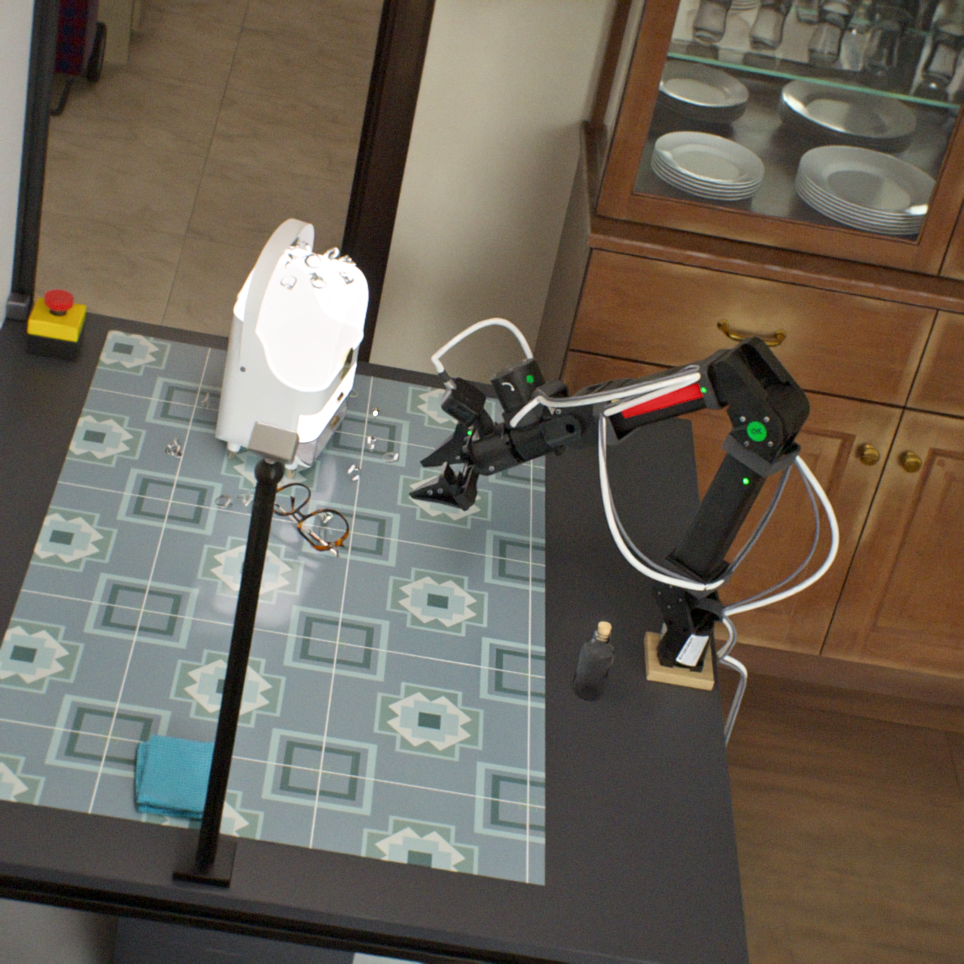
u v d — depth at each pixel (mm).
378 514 2917
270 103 5702
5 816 2325
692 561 2661
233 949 2759
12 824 2317
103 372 3078
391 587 2788
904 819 3785
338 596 2751
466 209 4007
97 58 5506
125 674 2550
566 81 3872
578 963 2329
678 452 3196
